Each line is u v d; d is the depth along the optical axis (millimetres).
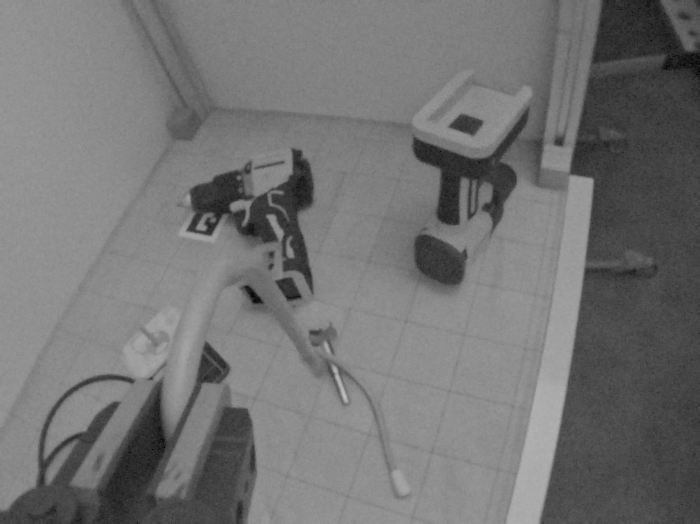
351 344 568
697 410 1201
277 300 180
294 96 759
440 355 542
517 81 603
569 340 524
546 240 589
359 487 486
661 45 910
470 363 531
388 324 572
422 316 570
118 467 86
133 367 483
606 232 1532
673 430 1191
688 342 1300
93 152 668
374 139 727
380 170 694
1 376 586
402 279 599
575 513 1146
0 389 586
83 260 690
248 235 640
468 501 459
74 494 76
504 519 444
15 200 566
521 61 577
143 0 634
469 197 495
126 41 674
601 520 1122
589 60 500
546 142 618
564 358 515
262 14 644
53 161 608
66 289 670
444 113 472
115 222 736
